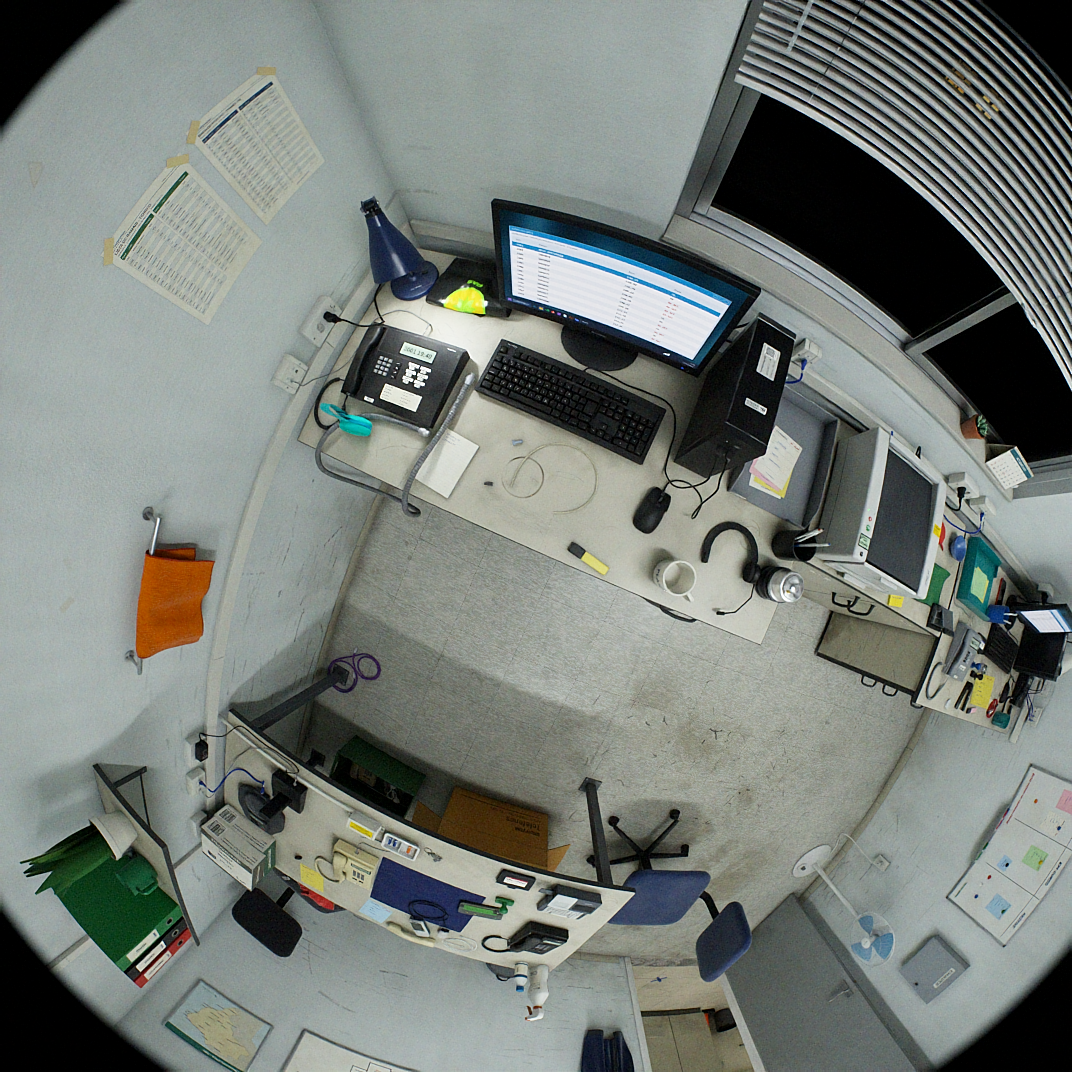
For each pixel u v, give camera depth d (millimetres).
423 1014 700
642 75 295
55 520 264
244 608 920
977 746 994
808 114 249
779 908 1446
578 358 905
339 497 1285
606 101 369
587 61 292
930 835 935
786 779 1552
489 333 917
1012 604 848
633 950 1469
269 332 652
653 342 764
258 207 424
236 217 395
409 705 1588
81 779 254
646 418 877
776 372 614
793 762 1558
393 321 922
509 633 1607
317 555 1273
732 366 689
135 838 282
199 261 381
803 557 816
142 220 221
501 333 917
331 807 845
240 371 625
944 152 152
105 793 298
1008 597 864
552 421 884
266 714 1017
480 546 1627
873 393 750
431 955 1163
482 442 901
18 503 177
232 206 370
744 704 1582
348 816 844
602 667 1598
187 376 489
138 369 368
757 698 1583
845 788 1537
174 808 588
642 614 1609
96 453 332
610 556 886
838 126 239
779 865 1508
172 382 458
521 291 753
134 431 408
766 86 240
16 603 174
